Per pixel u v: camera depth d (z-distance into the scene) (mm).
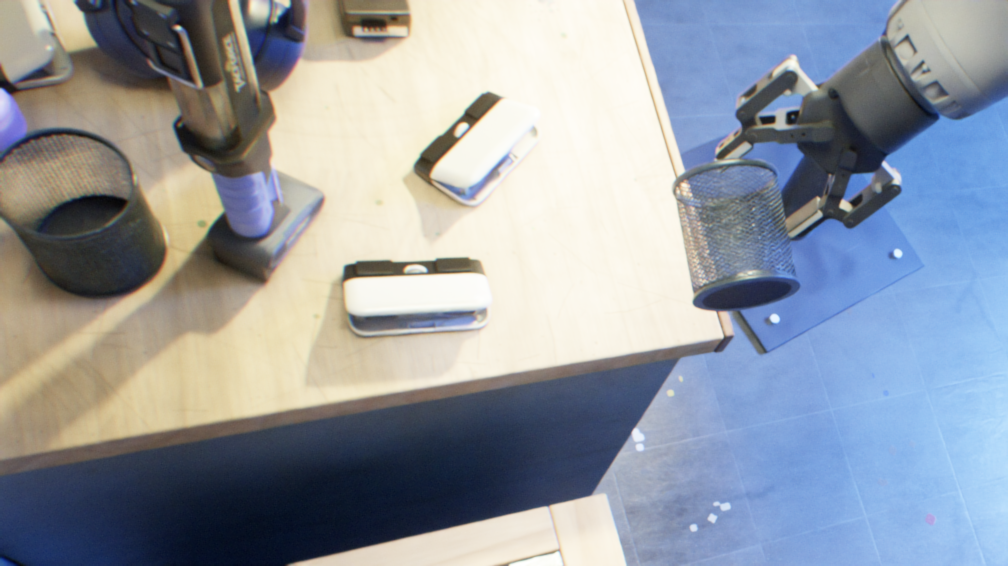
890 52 704
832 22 2230
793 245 2002
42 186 733
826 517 1874
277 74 786
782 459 1870
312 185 804
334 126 842
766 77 729
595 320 892
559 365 868
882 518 1923
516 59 933
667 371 1000
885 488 1944
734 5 2129
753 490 1828
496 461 1125
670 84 2004
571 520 948
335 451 909
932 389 2057
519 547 921
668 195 959
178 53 523
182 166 781
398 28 875
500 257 871
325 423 830
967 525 1998
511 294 866
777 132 741
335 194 826
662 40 2026
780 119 750
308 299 794
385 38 884
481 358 839
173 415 729
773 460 1862
